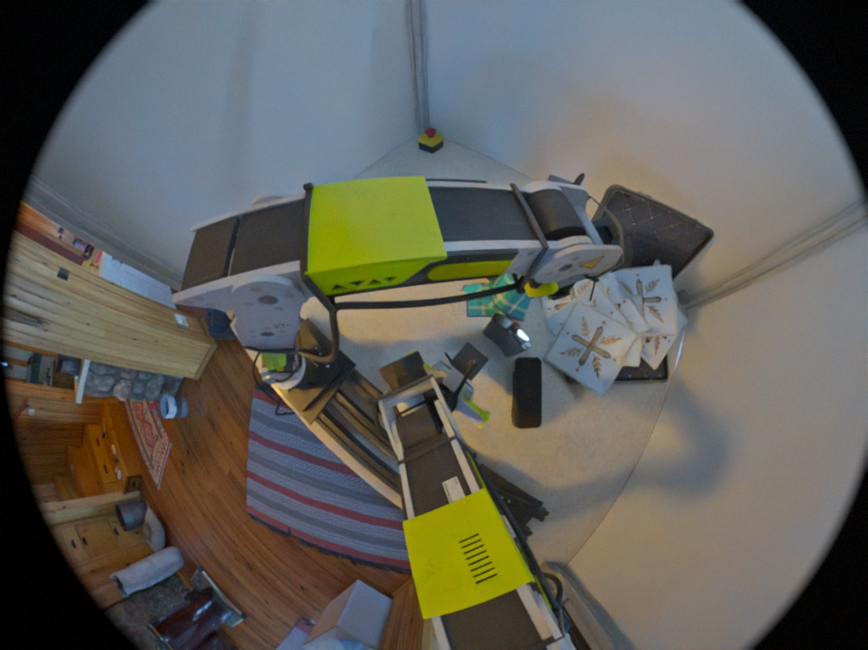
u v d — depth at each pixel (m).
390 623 0.614
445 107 0.605
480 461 0.469
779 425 0.127
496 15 0.241
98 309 0.345
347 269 0.105
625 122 0.331
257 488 1.024
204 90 0.149
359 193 0.119
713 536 0.139
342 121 0.482
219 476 1.018
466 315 0.553
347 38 0.270
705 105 0.152
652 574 0.186
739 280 0.332
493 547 0.104
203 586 0.605
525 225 0.142
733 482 0.170
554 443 0.477
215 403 1.157
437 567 0.101
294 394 0.451
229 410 1.152
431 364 0.524
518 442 0.479
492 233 0.133
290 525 0.974
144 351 0.695
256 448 1.097
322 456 1.111
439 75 0.491
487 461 0.469
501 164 0.703
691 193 0.336
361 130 0.557
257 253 0.100
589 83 0.303
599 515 0.420
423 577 0.096
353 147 0.586
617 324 0.437
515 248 0.131
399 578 0.915
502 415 0.495
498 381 0.515
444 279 0.145
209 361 1.233
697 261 0.449
